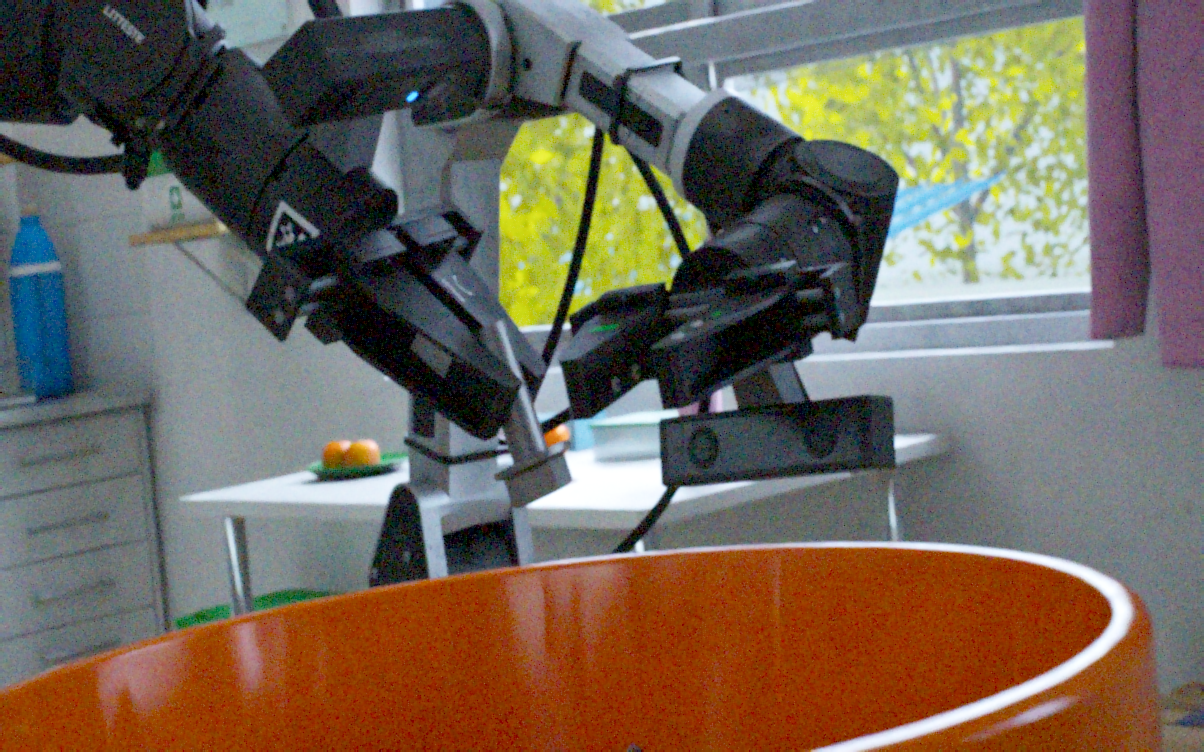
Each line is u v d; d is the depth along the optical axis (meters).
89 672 0.536
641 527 1.419
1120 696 0.408
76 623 5.183
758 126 1.205
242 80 0.974
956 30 3.608
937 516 3.574
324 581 4.862
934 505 3.576
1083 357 3.337
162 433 5.301
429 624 0.595
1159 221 3.039
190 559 5.262
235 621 0.572
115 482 5.257
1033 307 3.548
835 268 1.040
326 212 0.951
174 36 0.973
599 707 0.597
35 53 0.988
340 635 0.587
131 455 5.287
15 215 5.709
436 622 0.595
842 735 0.570
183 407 5.220
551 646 0.598
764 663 0.583
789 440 1.104
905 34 3.686
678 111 1.232
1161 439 3.250
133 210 5.298
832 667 0.572
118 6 0.979
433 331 0.931
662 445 1.147
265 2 4.806
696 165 1.214
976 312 3.633
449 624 0.596
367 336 0.947
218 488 5.142
